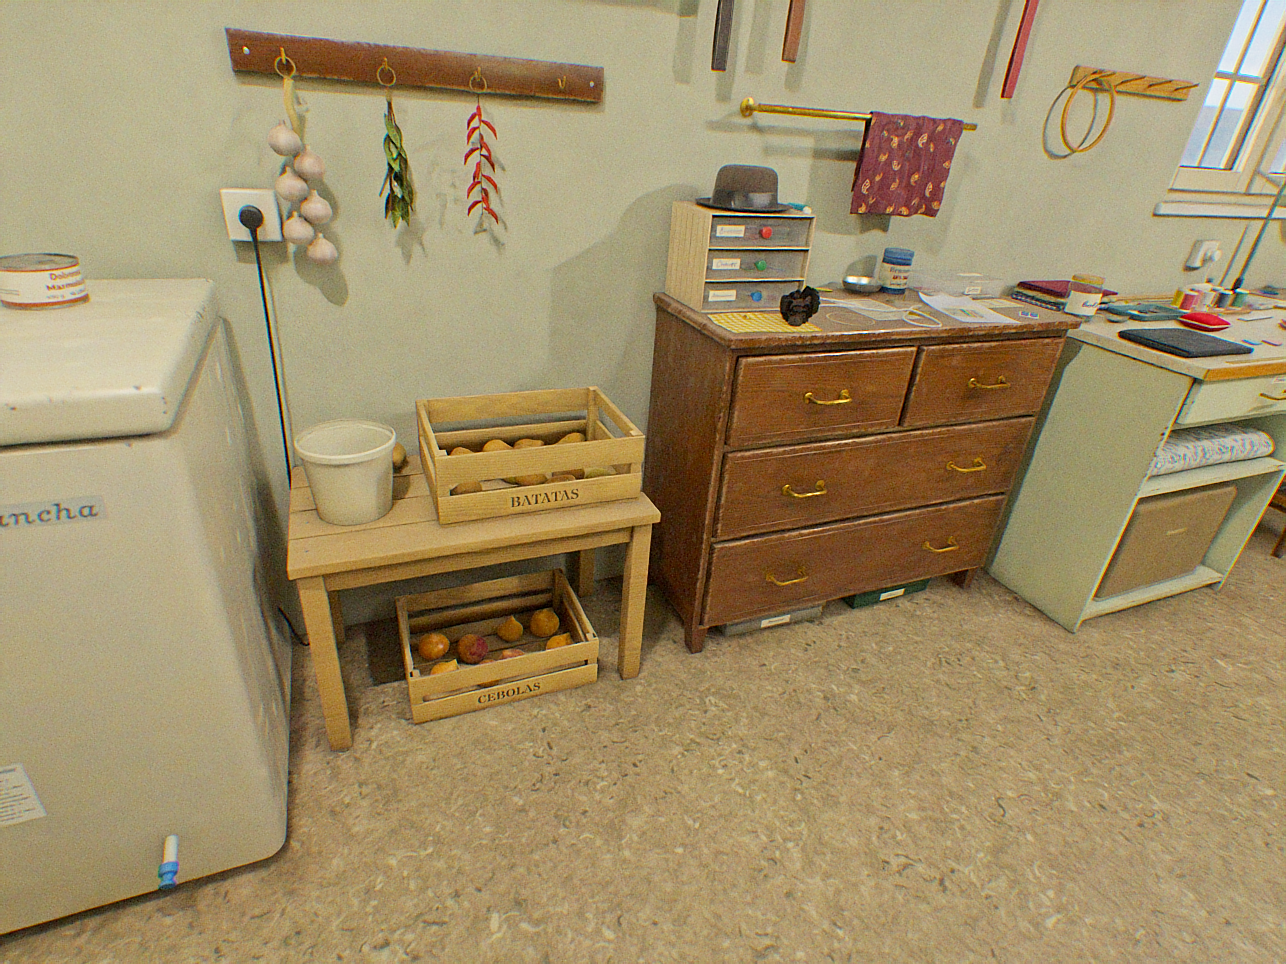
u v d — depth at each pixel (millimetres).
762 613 1699
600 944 1091
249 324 1321
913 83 1621
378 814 1261
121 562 839
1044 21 1679
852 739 1496
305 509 1317
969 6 1587
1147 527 1833
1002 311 1666
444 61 1231
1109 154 1951
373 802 1282
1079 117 1852
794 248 1455
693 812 1311
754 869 1219
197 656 932
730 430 1408
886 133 1557
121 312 996
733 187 1396
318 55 1160
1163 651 1838
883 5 1509
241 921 1083
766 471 1490
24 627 830
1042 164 1876
